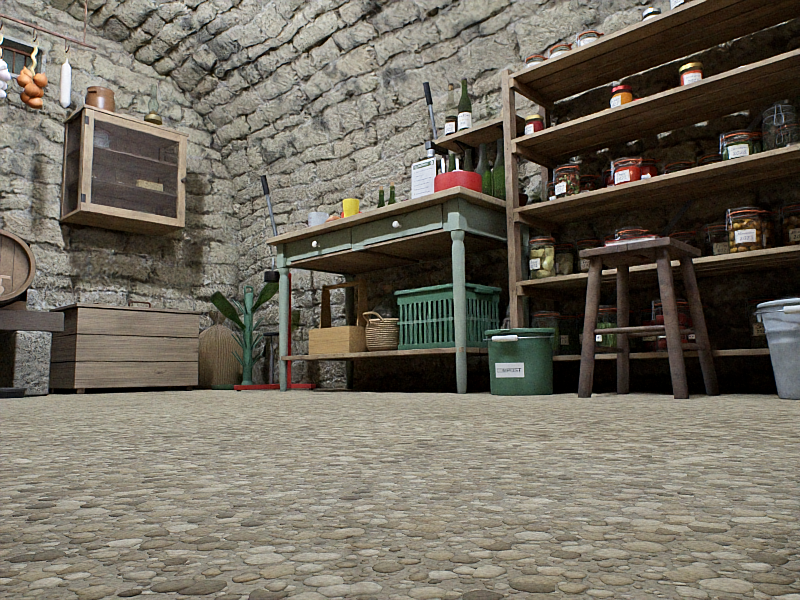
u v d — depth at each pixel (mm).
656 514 349
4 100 3586
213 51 3934
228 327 4276
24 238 3592
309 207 4080
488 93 3088
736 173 2055
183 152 3976
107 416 1326
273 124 4155
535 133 2476
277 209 4289
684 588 231
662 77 2507
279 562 270
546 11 2777
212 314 4222
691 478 463
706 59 2393
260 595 230
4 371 3027
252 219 4507
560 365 2637
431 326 2649
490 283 3016
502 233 2689
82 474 528
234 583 244
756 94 2127
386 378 3460
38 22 3759
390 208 2649
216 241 4508
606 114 2274
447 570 256
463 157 3206
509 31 2920
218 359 4077
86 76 3928
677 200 2371
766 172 2051
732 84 2049
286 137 4097
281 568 262
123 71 4096
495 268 3005
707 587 231
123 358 3442
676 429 845
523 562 265
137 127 3770
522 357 2154
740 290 2235
